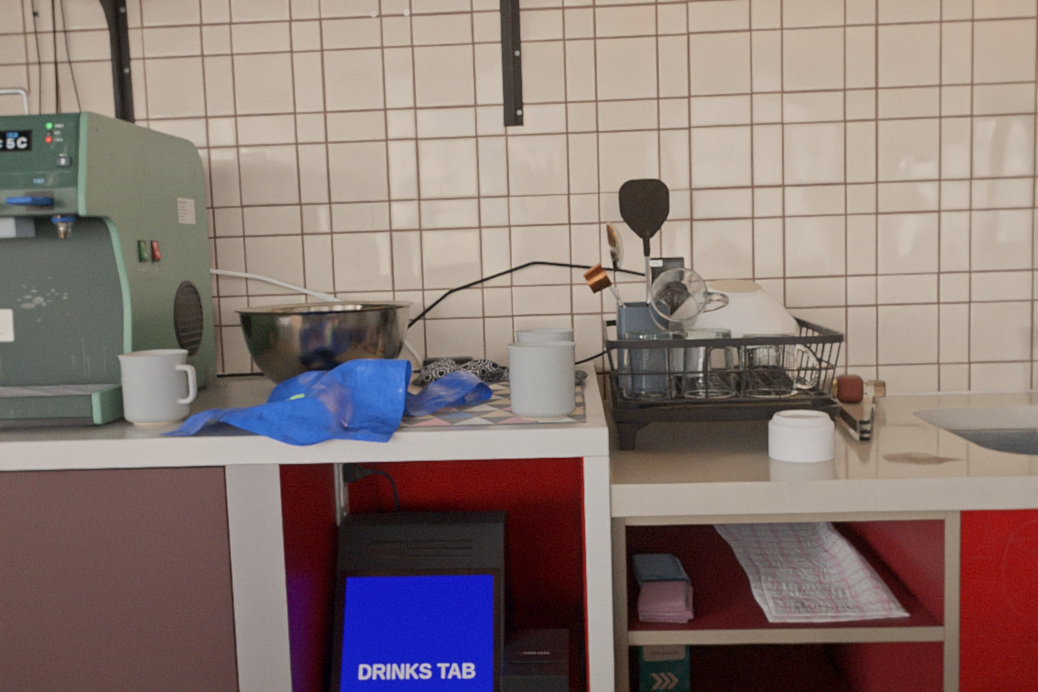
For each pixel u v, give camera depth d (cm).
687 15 179.8
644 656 160.4
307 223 186.6
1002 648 124.3
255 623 126.8
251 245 187.6
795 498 121.2
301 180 185.9
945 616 124.2
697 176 182.3
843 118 180.2
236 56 184.3
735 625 127.1
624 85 181.4
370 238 186.3
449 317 187.2
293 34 183.4
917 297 182.5
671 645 160.4
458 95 183.0
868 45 178.6
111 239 142.8
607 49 180.9
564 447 121.4
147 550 126.6
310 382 143.2
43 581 127.6
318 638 141.1
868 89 179.5
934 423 169.4
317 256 187.1
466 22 181.6
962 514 122.9
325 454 123.0
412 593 143.8
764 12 178.9
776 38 179.3
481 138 183.6
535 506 186.7
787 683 171.3
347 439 120.0
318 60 183.6
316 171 185.6
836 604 132.3
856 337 183.7
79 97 186.4
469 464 186.5
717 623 128.0
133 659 128.1
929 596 129.3
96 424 134.9
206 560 126.3
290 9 183.1
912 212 181.2
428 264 186.3
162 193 154.3
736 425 159.2
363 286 187.3
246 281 188.4
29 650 128.6
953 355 183.2
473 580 143.9
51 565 127.4
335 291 187.8
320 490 144.6
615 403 155.3
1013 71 177.8
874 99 179.4
